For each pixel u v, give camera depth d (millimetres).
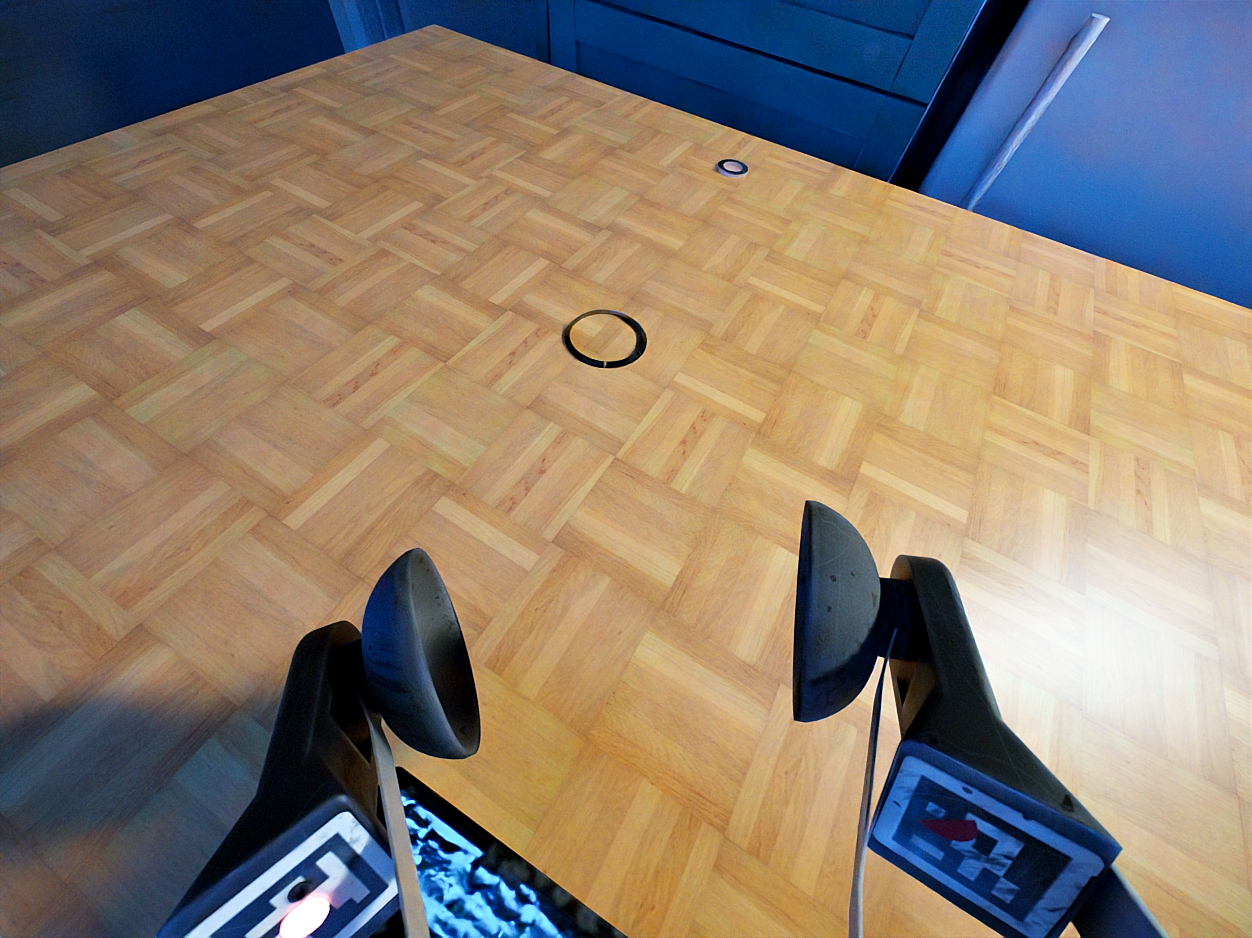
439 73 416
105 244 261
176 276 252
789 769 154
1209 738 170
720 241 313
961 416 245
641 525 197
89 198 282
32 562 169
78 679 151
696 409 233
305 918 58
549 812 143
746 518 202
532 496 200
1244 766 166
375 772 82
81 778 138
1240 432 257
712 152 379
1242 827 156
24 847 129
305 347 233
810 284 296
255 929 55
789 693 166
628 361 244
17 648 154
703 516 201
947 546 203
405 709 72
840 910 136
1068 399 259
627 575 184
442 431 213
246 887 54
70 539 174
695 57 492
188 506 185
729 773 152
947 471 225
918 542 203
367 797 76
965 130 413
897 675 82
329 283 259
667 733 157
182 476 191
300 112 358
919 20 395
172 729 146
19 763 138
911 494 216
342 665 82
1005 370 268
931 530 207
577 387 234
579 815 143
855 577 73
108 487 186
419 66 420
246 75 1302
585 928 113
